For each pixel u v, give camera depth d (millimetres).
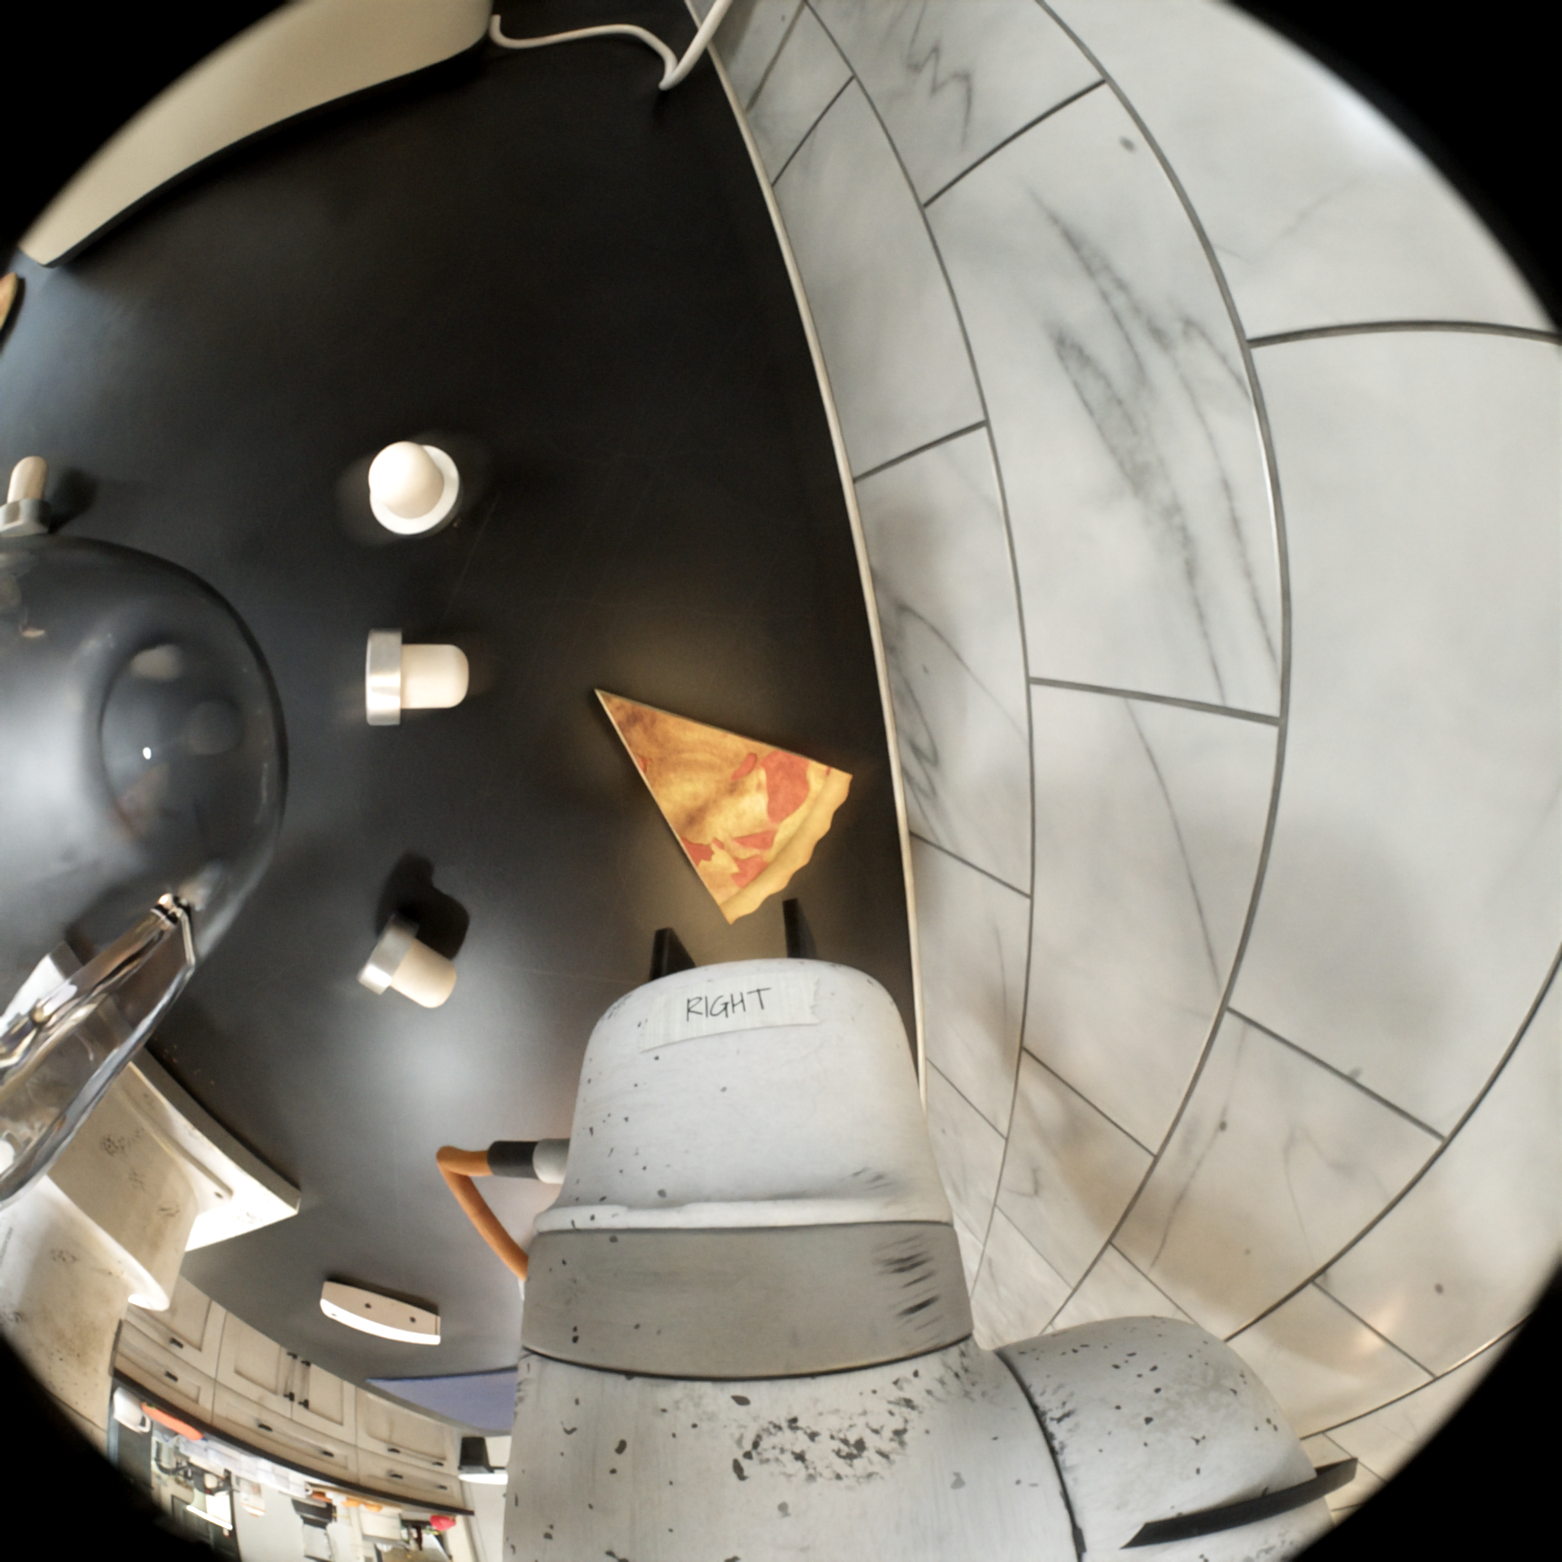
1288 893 83
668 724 166
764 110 107
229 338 87
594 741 186
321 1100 175
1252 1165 92
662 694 191
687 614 186
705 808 179
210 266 65
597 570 171
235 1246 164
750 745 179
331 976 168
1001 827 179
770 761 183
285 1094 168
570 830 191
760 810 186
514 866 187
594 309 140
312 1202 182
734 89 107
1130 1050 140
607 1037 103
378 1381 229
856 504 193
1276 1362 58
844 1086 83
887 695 220
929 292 112
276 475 117
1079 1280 179
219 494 109
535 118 93
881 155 89
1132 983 135
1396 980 56
